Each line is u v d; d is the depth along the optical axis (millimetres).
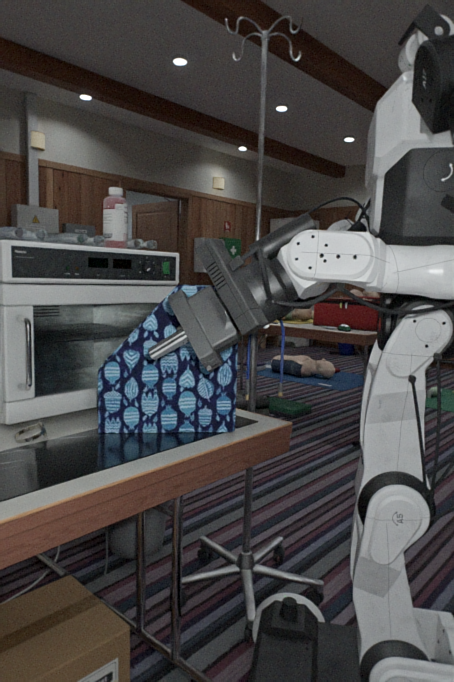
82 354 1528
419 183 843
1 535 655
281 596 1387
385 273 666
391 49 3801
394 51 3833
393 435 964
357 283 661
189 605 1643
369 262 644
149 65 4227
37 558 1849
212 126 5529
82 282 1103
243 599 1682
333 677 1144
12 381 1008
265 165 7829
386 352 920
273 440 1101
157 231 7065
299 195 8304
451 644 1017
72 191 5443
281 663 1152
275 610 1303
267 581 1786
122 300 1187
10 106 4862
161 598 1674
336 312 3453
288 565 1890
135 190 6107
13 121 4899
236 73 4337
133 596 1680
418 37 873
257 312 604
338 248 651
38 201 5109
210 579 1654
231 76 4405
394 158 851
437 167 830
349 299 3380
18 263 989
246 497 1669
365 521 957
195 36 3691
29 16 3475
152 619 1570
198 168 6784
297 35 3490
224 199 7214
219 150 6990
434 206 849
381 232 910
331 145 6553
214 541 2045
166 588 1728
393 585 999
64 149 5323
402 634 1007
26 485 758
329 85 4122
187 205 6707
